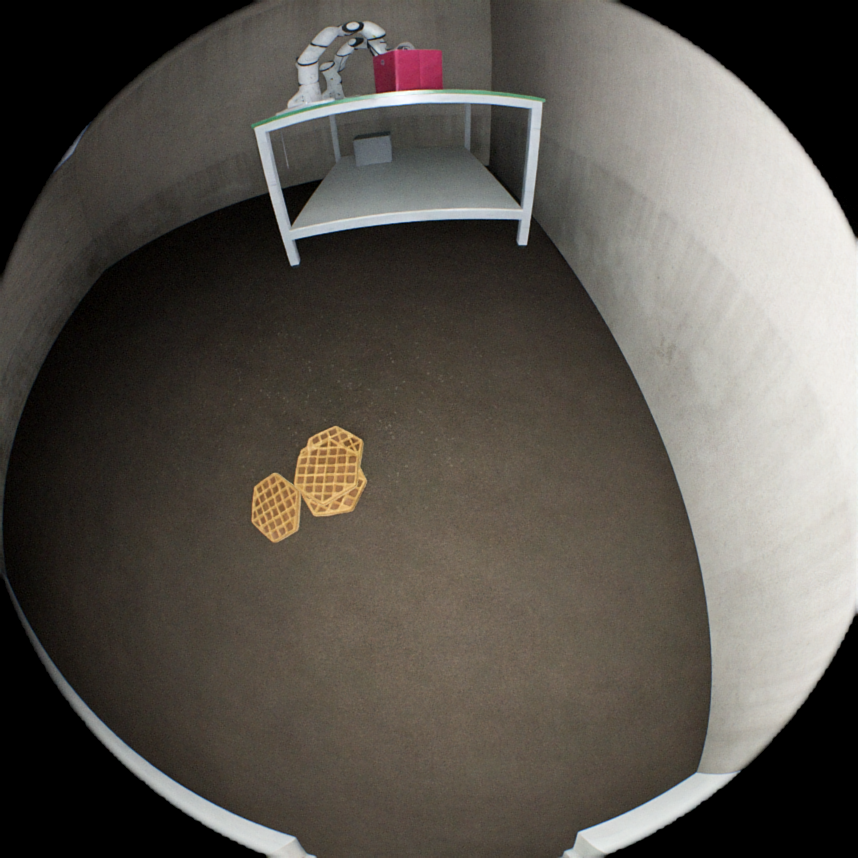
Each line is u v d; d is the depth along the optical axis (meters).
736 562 0.583
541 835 0.295
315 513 0.820
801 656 0.186
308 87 0.997
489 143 2.486
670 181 0.646
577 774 0.450
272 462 0.988
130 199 1.987
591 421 1.041
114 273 2.344
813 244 0.217
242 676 0.625
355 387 1.137
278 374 1.187
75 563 0.700
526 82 1.280
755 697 0.283
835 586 0.173
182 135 1.660
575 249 1.446
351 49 1.135
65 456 0.995
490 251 1.622
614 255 1.117
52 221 0.946
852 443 0.209
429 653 0.696
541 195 1.691
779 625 0.339
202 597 0.741
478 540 0.853
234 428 1.061
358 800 0.428
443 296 1.399
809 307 0.306
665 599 0.713
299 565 0.817
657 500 0.880
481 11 1.030
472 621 0.739
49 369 1.521
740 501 0.603
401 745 0.551
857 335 0.154
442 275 1.492
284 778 0.443
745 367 0.572
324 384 1.149
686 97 0.341
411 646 0.707
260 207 2.386
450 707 0.614
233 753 0.460
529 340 1.243
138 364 1.307
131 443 1.035
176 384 1.197
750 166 0.299
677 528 0.824
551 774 0.466
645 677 0.596
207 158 2.063
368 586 0.791
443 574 0.807
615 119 0.744
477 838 0.323
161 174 1.951
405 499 0.921
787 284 0.359
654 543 0.809
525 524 0.871
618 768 0.430
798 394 0.393
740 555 0.572
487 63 1.671
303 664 0.668
